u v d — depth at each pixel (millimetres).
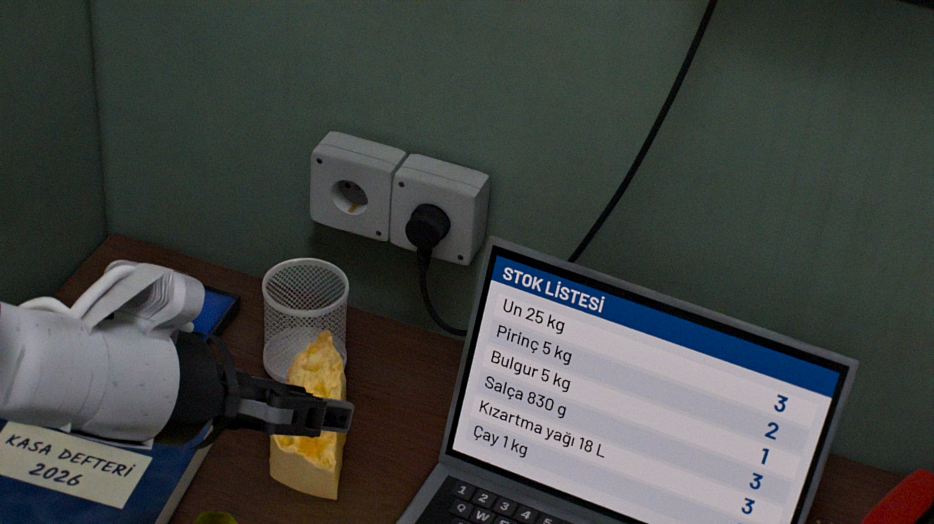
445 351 1536
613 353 1293
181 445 1007
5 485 1313
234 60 1478
